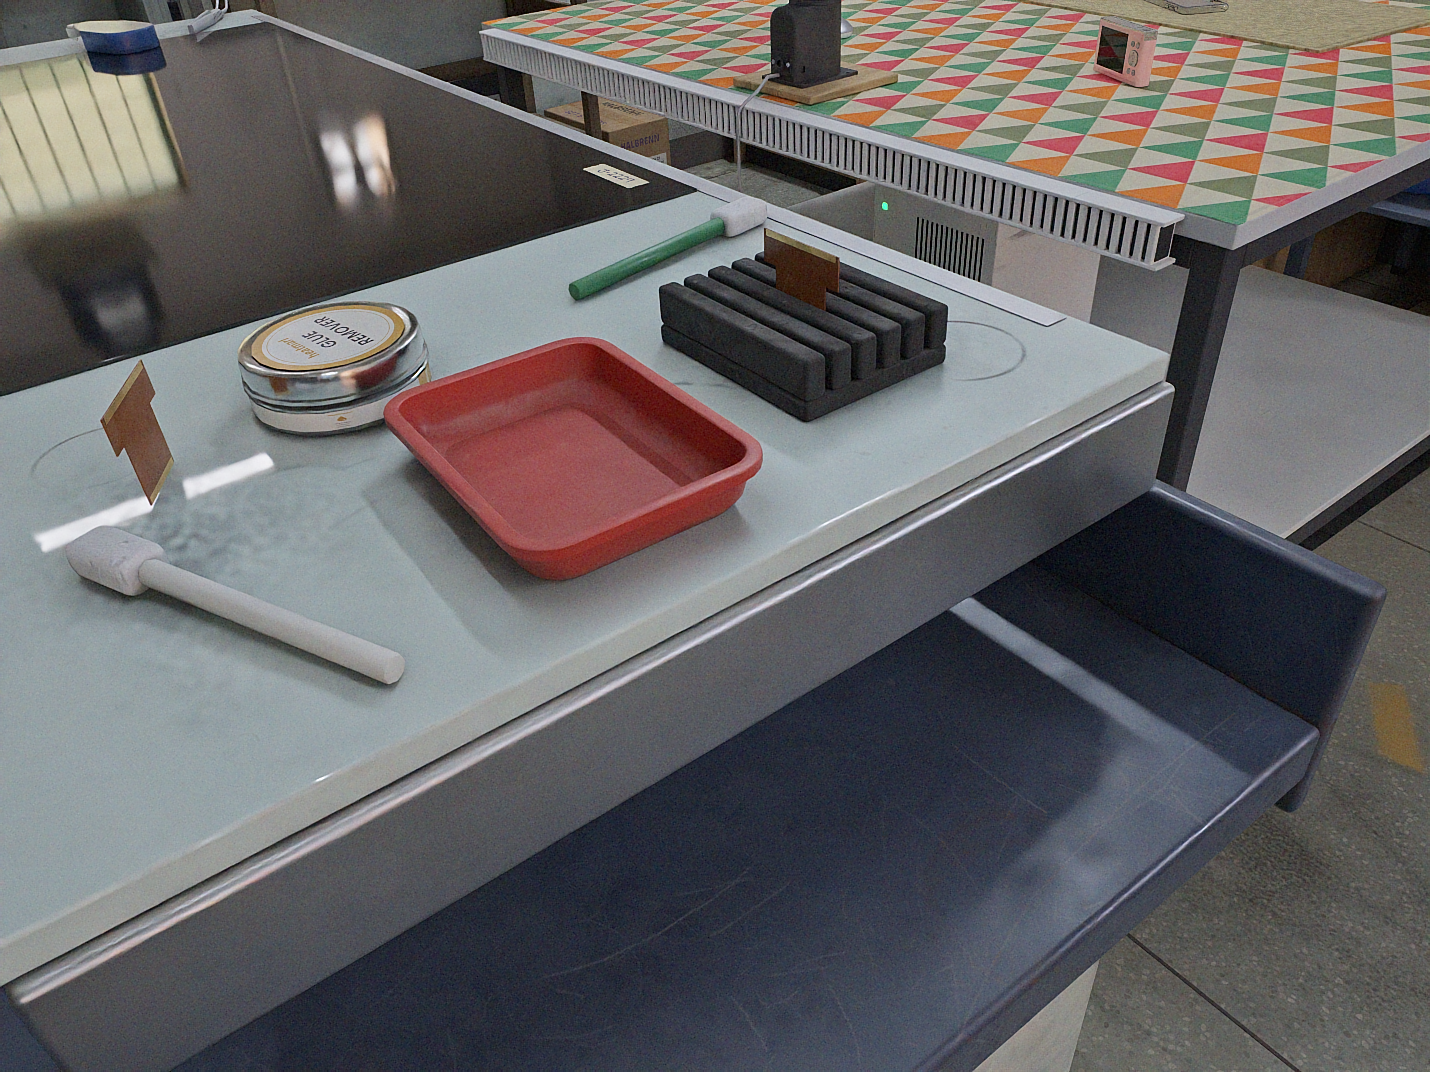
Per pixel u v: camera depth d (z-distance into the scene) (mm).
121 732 271
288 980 270
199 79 862
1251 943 1151
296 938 265
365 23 2654
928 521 350
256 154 679
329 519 344
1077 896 368
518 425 382
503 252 525
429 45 2769
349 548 330
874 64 1444
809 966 352
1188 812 394
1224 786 403
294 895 258
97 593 318
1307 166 1028
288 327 407
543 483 351
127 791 255
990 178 1068
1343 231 2373
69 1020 235
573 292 471
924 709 443
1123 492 423
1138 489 429
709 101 1376
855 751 426
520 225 549
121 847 241
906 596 362
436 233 546
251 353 391
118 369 441
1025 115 1214
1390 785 1311
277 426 387
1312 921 1168
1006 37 1533
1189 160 1060
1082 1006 466
